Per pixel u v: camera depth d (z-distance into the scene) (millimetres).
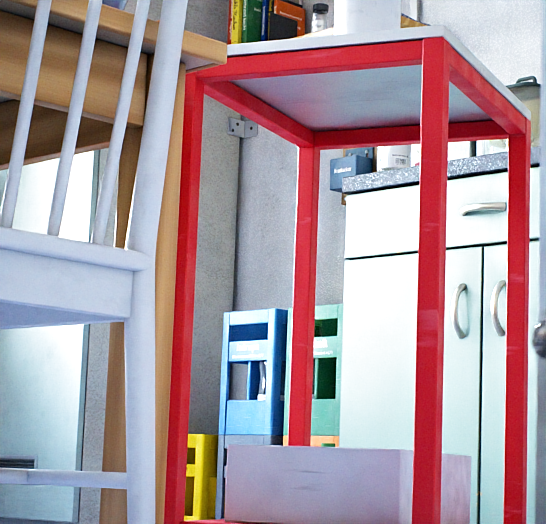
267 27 4077
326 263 3982
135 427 1583
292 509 1839
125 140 1760
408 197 3198
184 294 1875
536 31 3579
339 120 2225
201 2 4213
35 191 4058
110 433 1705
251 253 4201
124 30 1672
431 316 1735
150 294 1618
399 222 3207
